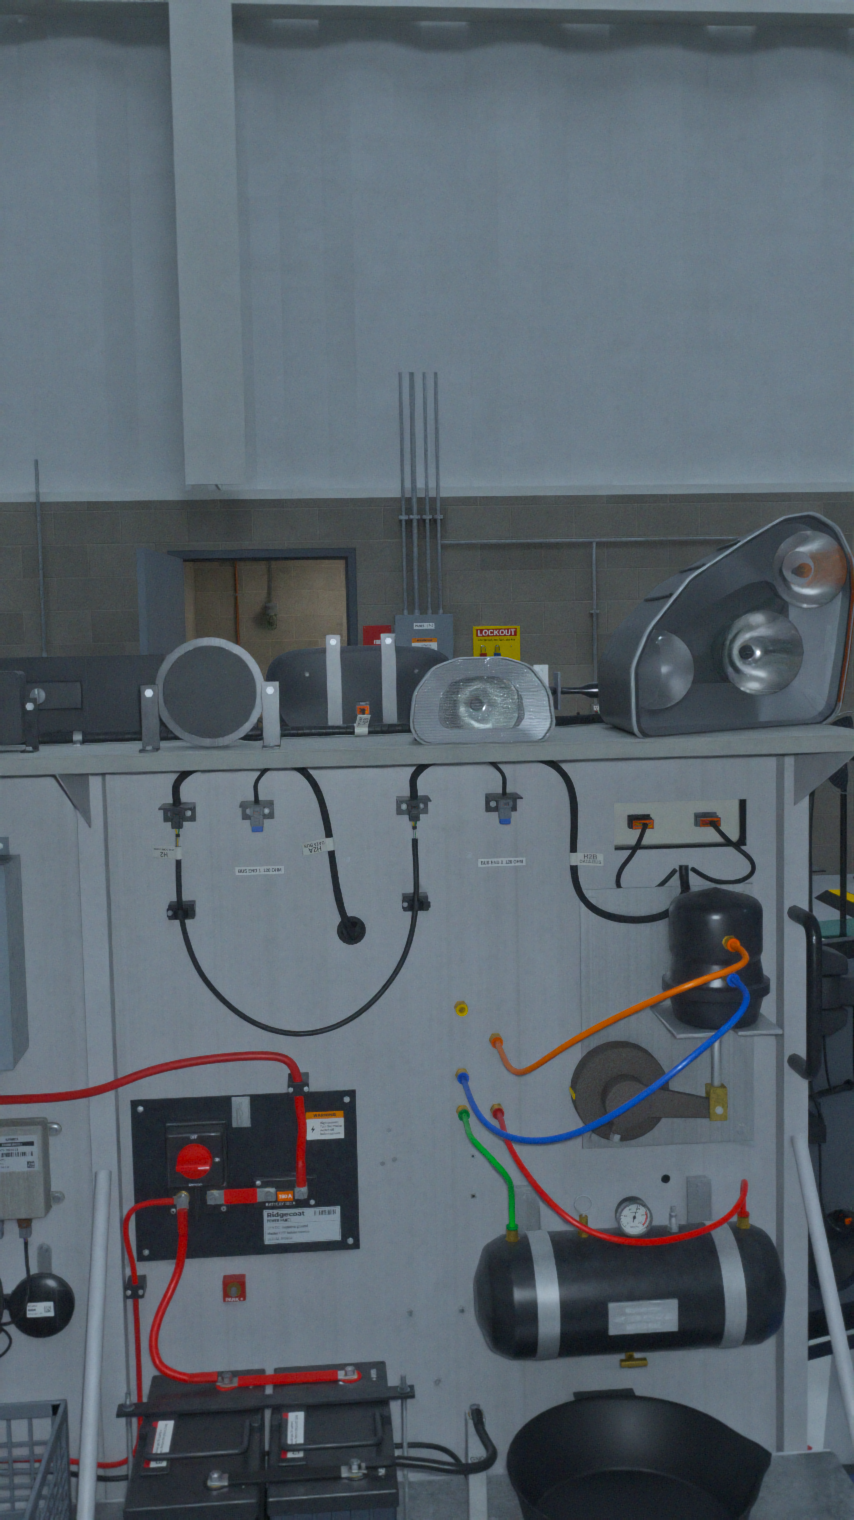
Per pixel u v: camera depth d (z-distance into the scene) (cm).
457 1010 216.5
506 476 880.2
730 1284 204.5
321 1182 217.2
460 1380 223.8
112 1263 213.3
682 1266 205.6
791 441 893.7
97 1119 211.3
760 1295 204.7
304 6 831.5
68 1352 218.0
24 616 852.0
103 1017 210.1
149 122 848.9
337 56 852.3
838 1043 271.8
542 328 874.6
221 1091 216.6
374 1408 200.0
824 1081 271.4
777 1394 227.6
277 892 214.8
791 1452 224.9
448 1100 219.8
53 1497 197.2
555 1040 220.5
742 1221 211.9
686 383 885.4
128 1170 216.4
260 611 1140.5
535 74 861.5
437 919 217.3
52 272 847.6
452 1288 222.4
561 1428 218.6
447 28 859.2
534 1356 205.2
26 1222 212.4
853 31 880.2
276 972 215.8
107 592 855.0
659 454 887.2
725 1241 208.8
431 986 218.1
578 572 878.5
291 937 215.6
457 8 838.4
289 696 224.8
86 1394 194.5
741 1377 227.8
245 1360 220.5
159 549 855.5
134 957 213.8
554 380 879.7
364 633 870.1
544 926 218.8
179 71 806.0
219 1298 219.3
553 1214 222.8
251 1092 217.0
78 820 207.4
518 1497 200.7
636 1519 207.6
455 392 877.7
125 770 182.0
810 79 875.9
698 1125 221.4
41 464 859.2
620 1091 208.1
